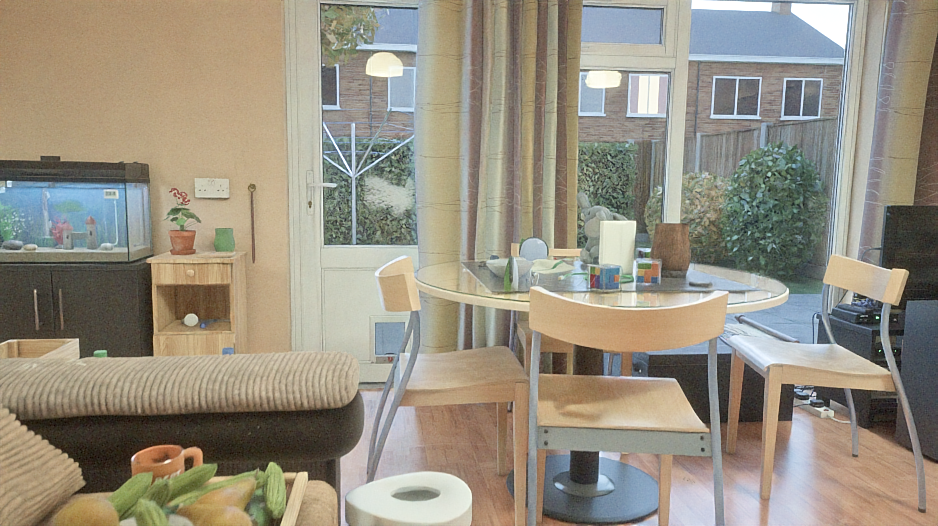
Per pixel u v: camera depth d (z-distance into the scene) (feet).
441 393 6.807
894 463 8.913
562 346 8.857
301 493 4.073
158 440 4.636
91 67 10.323
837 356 8.301
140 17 10.320
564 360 10.964
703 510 7.525
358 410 5.001
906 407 7.473
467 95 10.499
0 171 9.307
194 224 10.775
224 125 10.649
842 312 10.569
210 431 4.682
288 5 10.950
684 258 7.399
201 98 10.561
